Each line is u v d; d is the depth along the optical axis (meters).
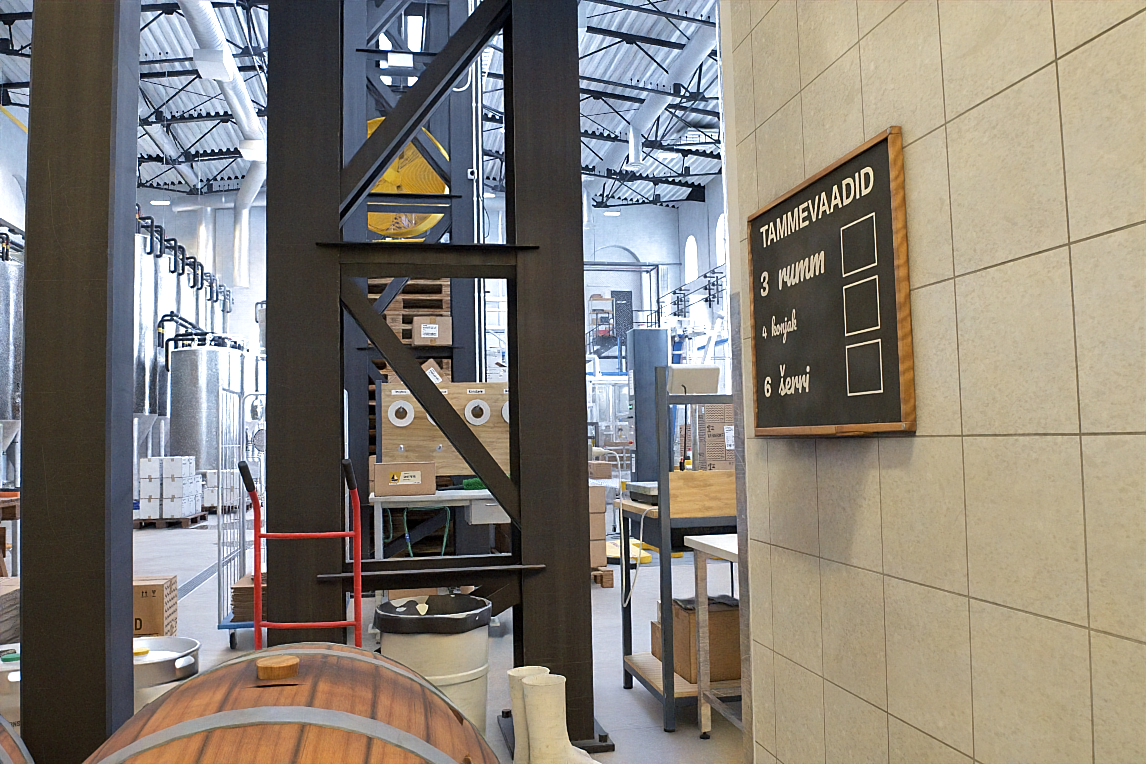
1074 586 0.919
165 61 22.006
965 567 1.101
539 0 3.615
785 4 1.588
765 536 1.704
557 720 2.955
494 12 3.604
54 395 1.604
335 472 3.342
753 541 1.761
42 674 1.570
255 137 27.097
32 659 1.568
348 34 7.249
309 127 3.405
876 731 1.308
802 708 1.550
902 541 1.240
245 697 1.069
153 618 3.682
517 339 3.833
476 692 3.082
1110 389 0.870
